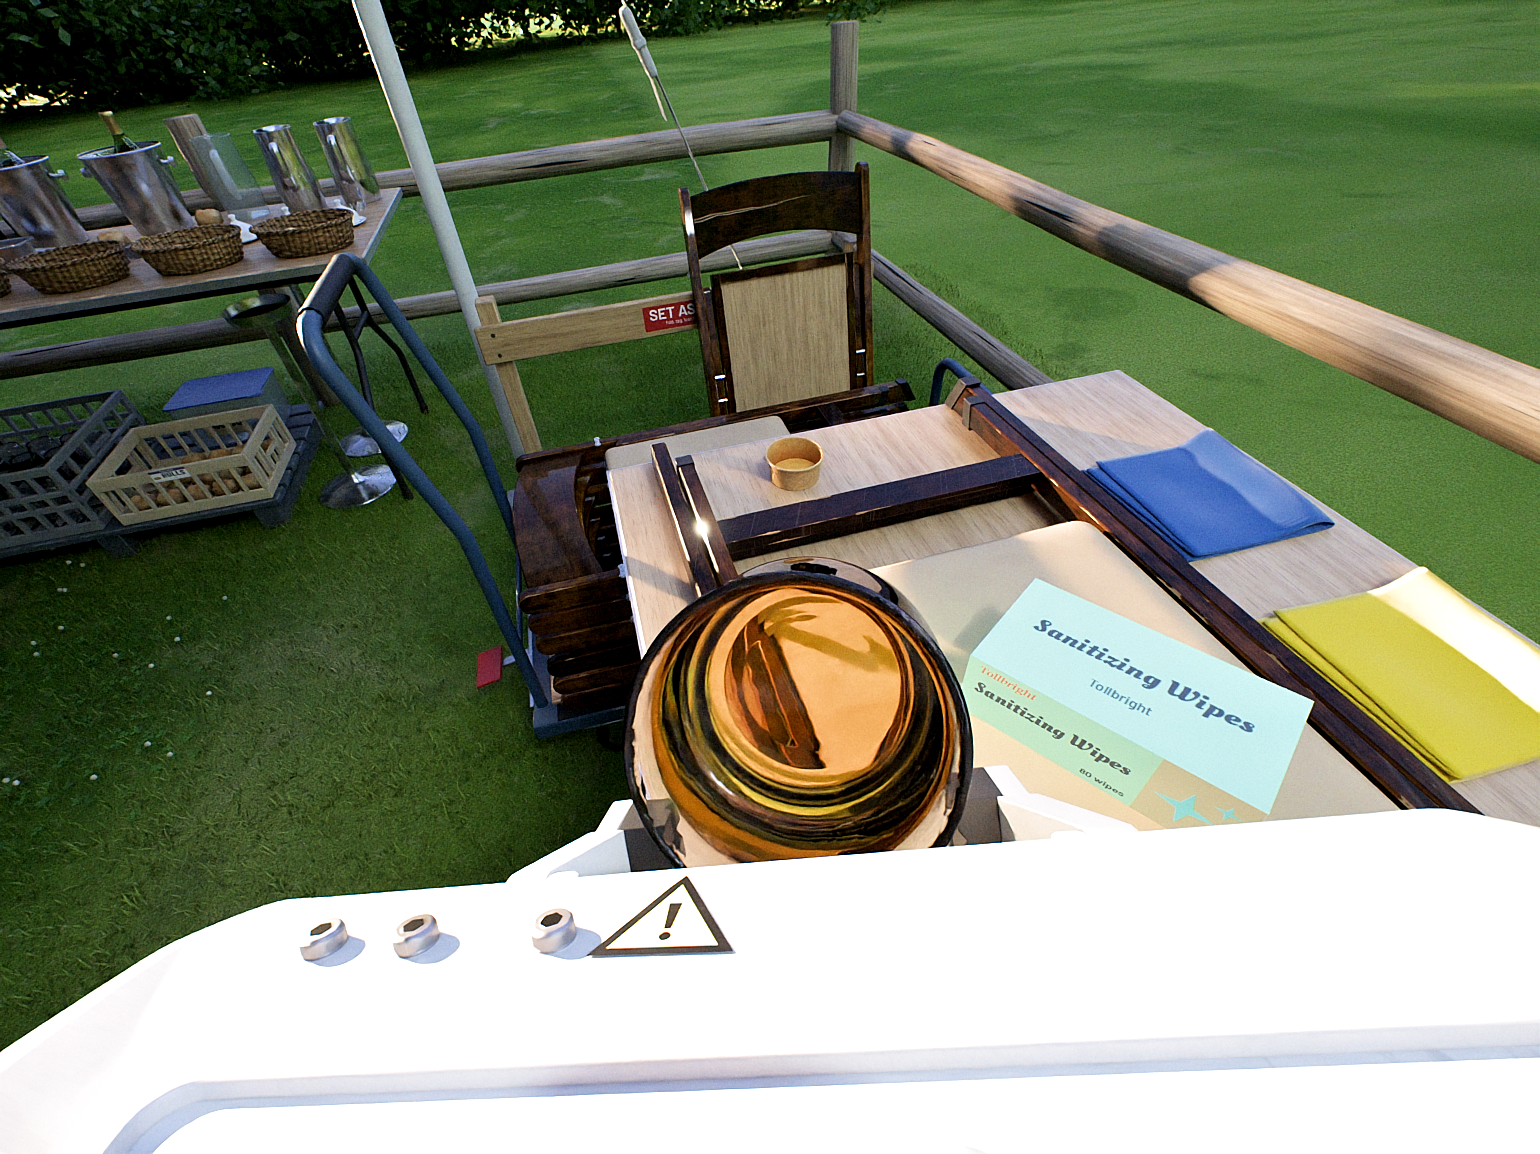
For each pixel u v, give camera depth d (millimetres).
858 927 84
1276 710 411
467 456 2384
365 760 1479
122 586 1996
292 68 12894
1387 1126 54
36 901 1301
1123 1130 57
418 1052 74
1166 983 68
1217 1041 62
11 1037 1130
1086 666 446
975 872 91
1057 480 706
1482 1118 54
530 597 1071
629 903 96
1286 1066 60
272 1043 79
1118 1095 60
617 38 14627
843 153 2577
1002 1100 61
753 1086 66
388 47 1328
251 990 89
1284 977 67
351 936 98
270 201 2279
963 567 610
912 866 95
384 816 1376
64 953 1225
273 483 2105
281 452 2200
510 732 1504
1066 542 624
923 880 91
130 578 2001
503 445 2420
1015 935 78
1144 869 87
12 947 1240
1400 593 603
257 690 1654
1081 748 436
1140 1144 55
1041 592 498
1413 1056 60
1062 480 705
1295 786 437
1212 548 672
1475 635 559
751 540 683
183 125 2087
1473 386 838
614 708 1302
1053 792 447
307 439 2372
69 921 1267
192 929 1238
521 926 94
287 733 1551
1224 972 69
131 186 1866
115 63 11565
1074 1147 56
